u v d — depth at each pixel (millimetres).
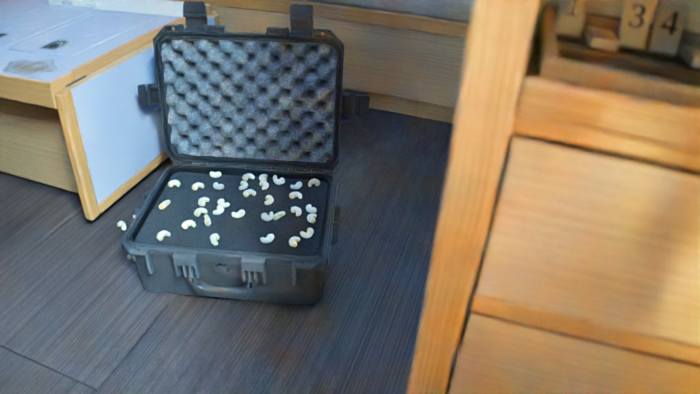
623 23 497
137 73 1258
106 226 1281
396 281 1164
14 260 1160
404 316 1079
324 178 1260
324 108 1202
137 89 1272
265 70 1168
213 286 1057
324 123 1225
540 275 467
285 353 990
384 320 1068
